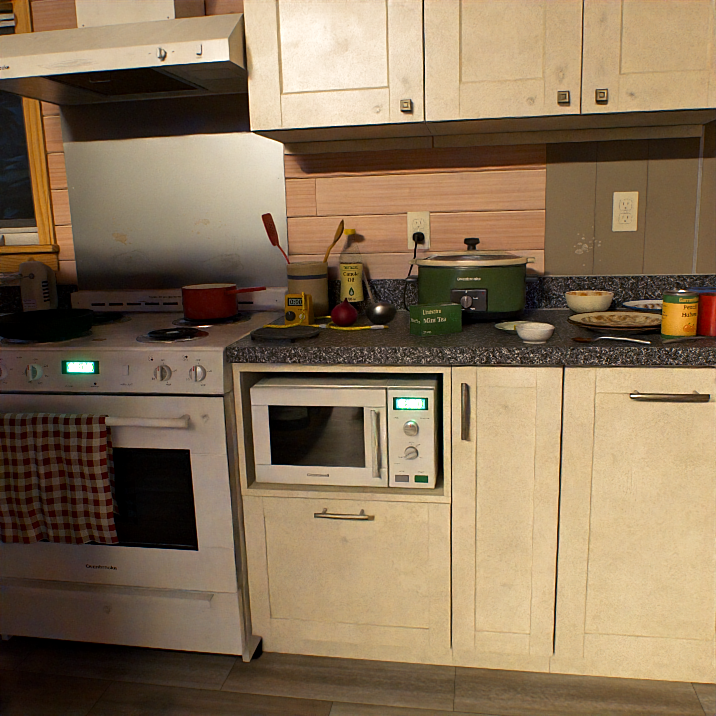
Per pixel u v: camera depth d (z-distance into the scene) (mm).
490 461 1698
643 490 1650
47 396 1779
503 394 1658
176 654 1998
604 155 2051
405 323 1976
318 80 1819
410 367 1674
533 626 1760
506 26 1717
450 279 1899
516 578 1750
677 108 1686
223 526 1772
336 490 1784
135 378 1735
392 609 1825
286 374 1894
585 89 1711
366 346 1653
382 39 1772
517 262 1884
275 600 1878
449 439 1695
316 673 1897
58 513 1775
